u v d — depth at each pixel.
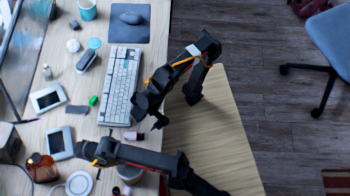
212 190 1.525
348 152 2.531
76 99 1.786
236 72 2.791
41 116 1.727
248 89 2.724
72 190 1.560
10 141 1.522
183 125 1.866
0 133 1.514
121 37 1.991
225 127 1.879
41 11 1.663
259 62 2.855
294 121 2.619
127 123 1.718
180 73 1.530
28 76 1.556
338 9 2.557
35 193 1.550
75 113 1.747
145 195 1.582
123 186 1.594
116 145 1.387
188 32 2.949
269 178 2.395
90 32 1.995
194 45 1.592
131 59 1.906
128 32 2.012
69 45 1.899
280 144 2.522
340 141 2.568
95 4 1.978
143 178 1.618
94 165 1.437
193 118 1.890
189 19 3.018
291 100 2.705
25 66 1.515
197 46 1.591
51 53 1.908
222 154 1.804
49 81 1.824
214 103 1.944
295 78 2.806
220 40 2.934
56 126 1.708
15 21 1.388
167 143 1.811
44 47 1.923
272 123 2.598
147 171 1.635
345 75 2.294
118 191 1.508
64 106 1.762
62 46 1.935
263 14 3.109
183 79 2.004
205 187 1.497
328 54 2.366
